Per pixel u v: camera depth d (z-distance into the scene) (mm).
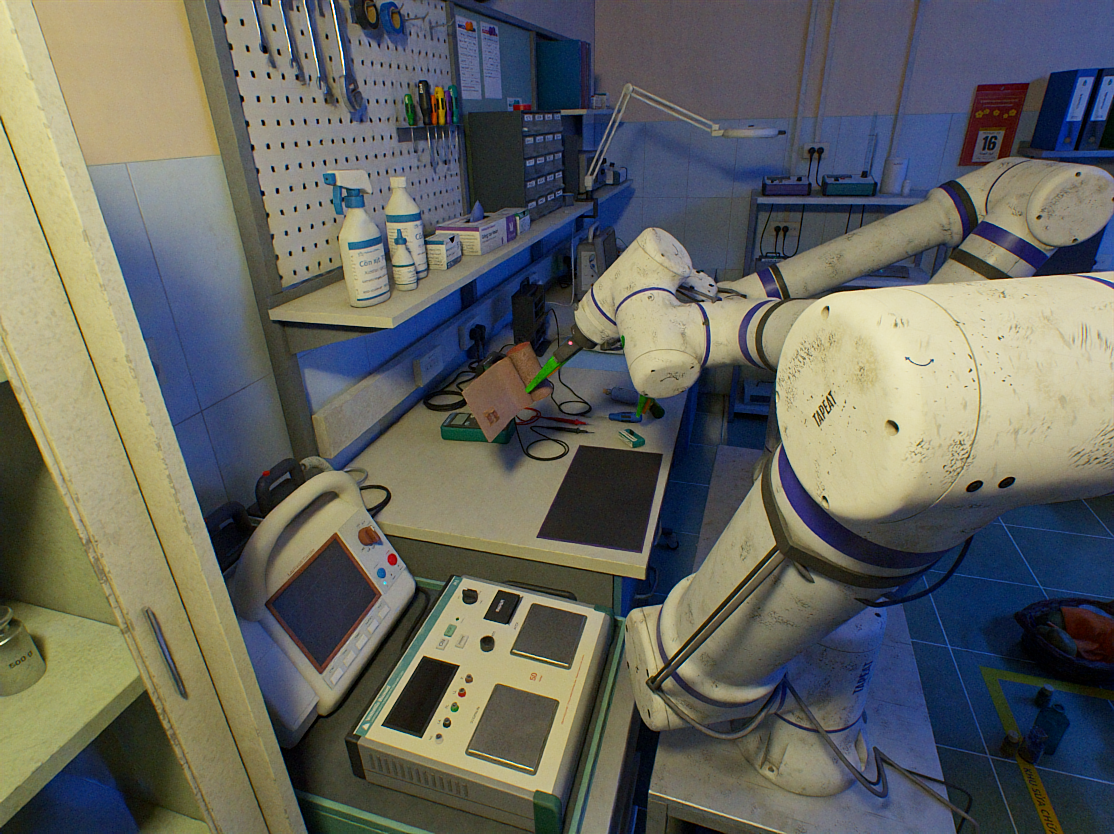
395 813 784
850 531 391
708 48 3145
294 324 1143
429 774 764
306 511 990
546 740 791
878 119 3062
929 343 295
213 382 1067
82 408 435
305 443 1247
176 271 975
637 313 893
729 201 3419
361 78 1324
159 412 459
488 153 1815
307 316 1086
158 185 931
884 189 3001
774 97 3152
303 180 1182
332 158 1258
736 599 494
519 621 972
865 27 2926
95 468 449
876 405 305
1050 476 310
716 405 3754
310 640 880
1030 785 1615
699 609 637
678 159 3404
